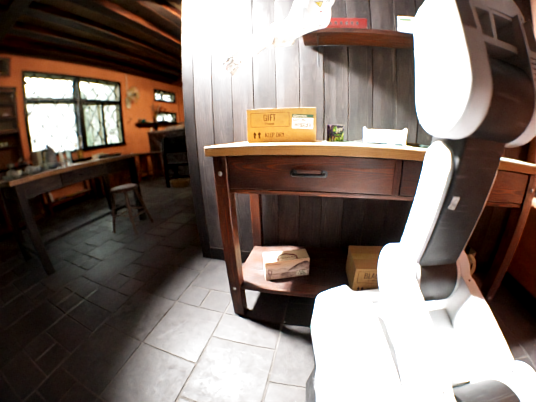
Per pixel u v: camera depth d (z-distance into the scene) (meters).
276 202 1.202
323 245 1.233
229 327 0.880
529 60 0.166
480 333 0.287
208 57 0.992
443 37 0.217
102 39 2.377
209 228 1.357
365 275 0.780
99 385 0.506
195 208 1.327
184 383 0.598
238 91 1.031
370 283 0.789
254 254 1.156
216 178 0.738
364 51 0.843
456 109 0.228
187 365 0.673
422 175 0.385
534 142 0.714
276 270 0.931
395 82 0.863
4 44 1.097
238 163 0.709
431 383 0.231
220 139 1.142
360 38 0.755
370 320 0.477
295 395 0.578
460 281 0.380
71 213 2.376
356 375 0.340
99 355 0.628
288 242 1.272
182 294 1.082
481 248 1.021
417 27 0.275
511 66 0.184
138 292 1.056
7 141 1.596
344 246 1.208
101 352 0.645
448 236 0.356
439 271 0.390
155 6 1.693
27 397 0.340
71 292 0.958
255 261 1.089
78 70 2.486
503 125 0.213
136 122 4.158
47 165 1.217
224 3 0.866
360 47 0.840
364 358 0.376
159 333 0.806
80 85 2.598
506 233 0.603
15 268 1.042
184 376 0.625
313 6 0.409
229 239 0.815
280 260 0.923
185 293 1.088
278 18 0.859
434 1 0.208
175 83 5.091
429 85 0.283
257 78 0.992
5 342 0.491
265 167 0.695
